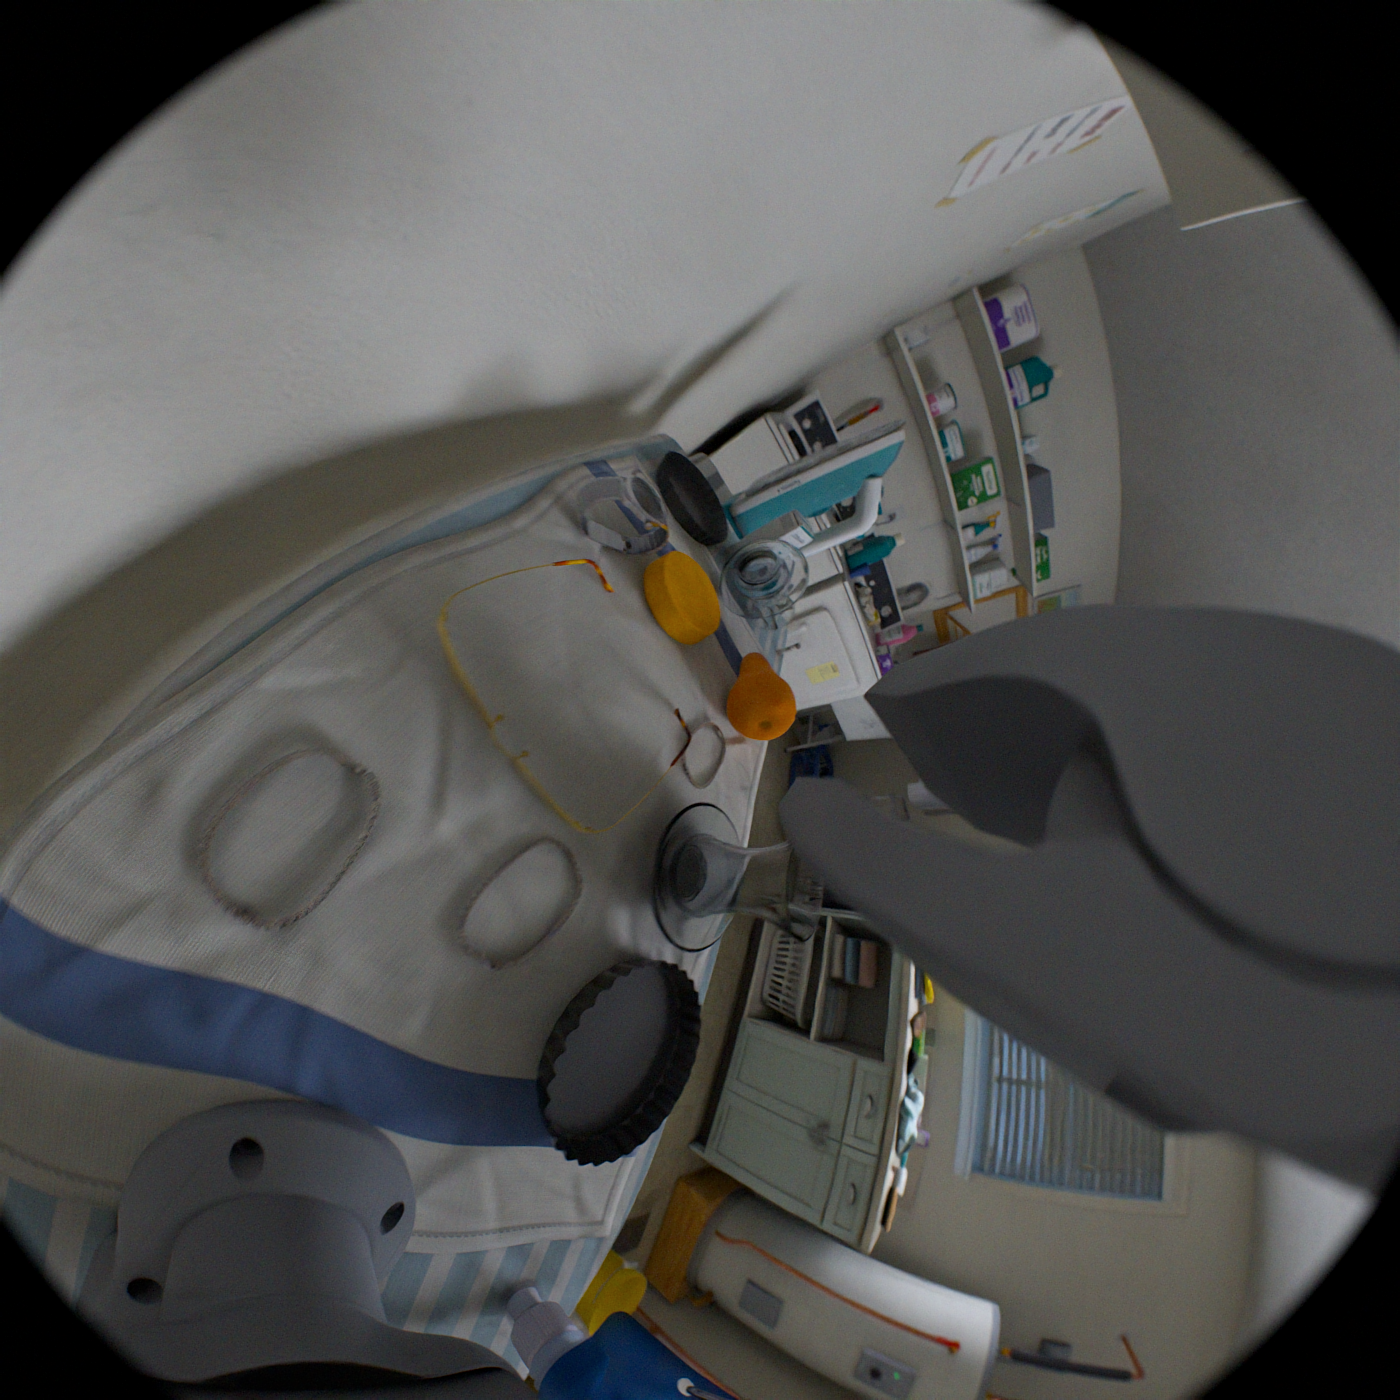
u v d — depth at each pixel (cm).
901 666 9.4
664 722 24.5
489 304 10.3
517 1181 10.0
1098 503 99.1
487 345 13.0
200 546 8.2
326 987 7.9
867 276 29.2
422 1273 5.4
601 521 22.8
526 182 5.0
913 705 7.9
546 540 18.7
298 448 9.5
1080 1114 65.6
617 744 20.6
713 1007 145.8
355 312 6.2
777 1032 131.4
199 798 6.2
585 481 22.1
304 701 9.1
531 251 8.6
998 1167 73.6
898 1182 76.4
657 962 17.6
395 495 19.1
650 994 18.5
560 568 19.3
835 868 5.8
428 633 13.0
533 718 16.5
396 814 11.1
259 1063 5.5
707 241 13.2
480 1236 7.7
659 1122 15.0
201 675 6.6
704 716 28.7
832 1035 129.2
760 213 11.7
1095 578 123.4
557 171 5.0
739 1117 113.1
